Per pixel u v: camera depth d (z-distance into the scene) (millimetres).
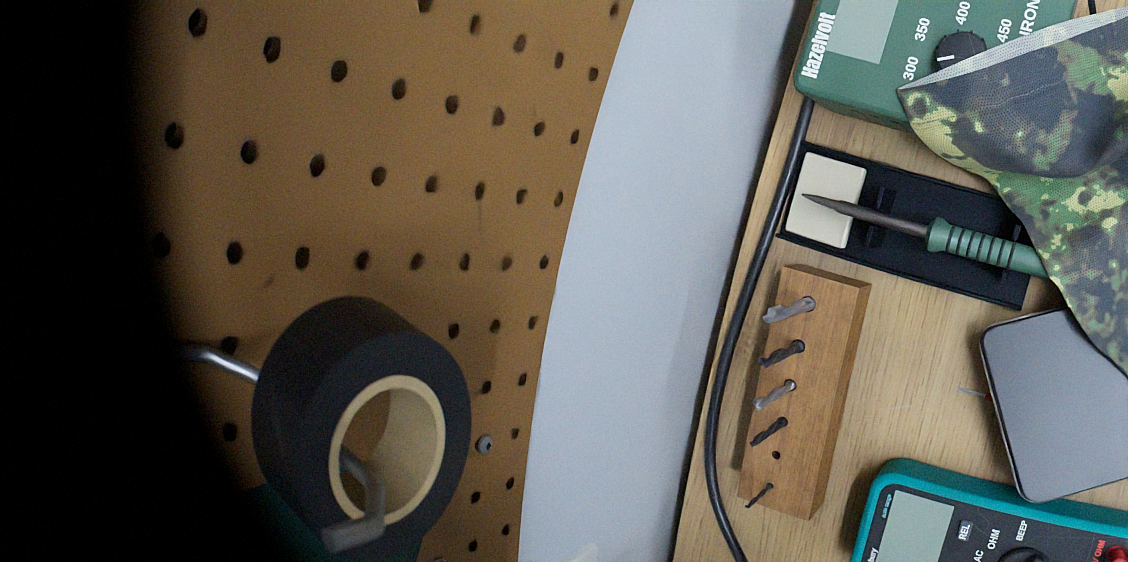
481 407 221
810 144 488
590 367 348
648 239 394
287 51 125
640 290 393
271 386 91
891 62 429
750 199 541
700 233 464
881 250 480
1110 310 440
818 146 487
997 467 451
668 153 400
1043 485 407
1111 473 412
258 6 113
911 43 430
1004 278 435
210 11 98
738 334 470
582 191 319
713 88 443
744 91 491
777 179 496
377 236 165
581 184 317
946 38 418
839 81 428
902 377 466
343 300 118
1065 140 419
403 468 126
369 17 153
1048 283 476
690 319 473
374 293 165
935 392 464
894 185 488
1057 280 433
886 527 409
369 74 156
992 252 441
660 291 419
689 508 449
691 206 443
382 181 172
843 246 474
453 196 200
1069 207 458
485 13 203
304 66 132
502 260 231
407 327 126
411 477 125
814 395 430
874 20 433
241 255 116
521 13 221
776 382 432
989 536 407
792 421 426
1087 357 437
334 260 147
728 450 458
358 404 106
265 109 119
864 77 428
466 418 143
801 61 432
